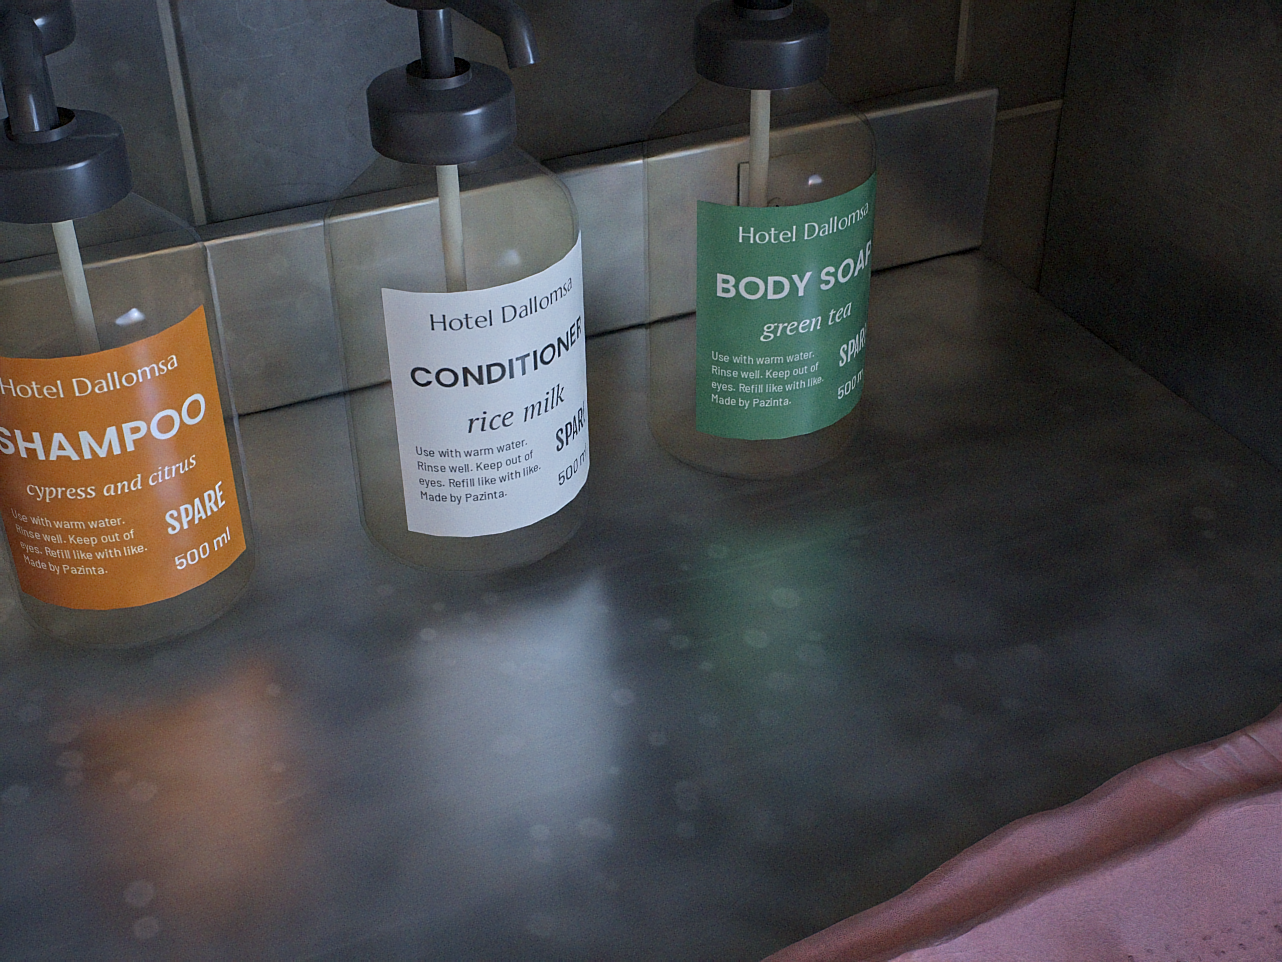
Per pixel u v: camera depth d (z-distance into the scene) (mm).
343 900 429
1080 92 700
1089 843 434
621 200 634
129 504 477
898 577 534
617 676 498
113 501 475
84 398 456
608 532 556
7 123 453
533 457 514
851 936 409
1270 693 488
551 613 522
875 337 658
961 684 493
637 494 573
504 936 419
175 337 464
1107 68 680
